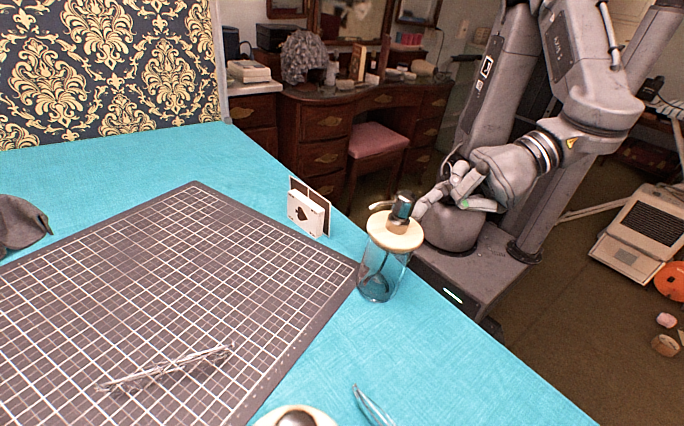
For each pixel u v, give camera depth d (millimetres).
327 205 597
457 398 423
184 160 808
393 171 2118
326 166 1665
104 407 362
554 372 1360
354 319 499
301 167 1598
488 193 472
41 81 722
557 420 417
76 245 542
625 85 416
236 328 459
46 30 686
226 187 738
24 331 418
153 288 494
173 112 927
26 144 760
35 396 362
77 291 474
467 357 472
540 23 520
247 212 670
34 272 490
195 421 362
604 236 1948
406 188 2418
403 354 463
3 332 413
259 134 1364
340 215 708
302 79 1397
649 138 3246
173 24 821
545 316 1598
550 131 426
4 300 448
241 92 1213
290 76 1417
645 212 1724
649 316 1688
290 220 672
